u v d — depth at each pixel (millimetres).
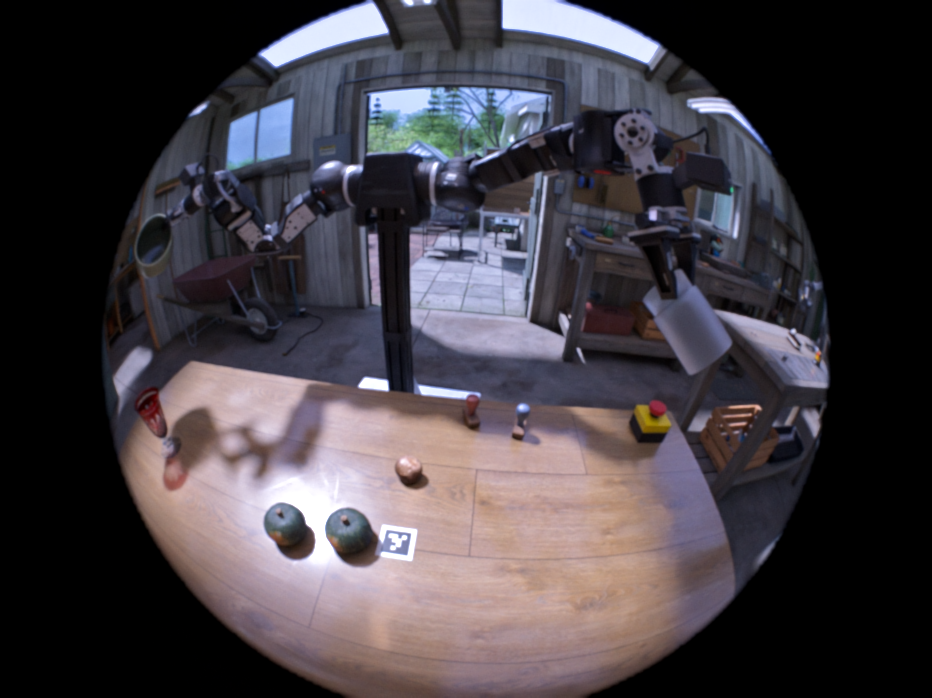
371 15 1135
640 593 323
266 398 662
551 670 233
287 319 2654
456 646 277
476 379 2030
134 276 2684
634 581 344
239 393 664
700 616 232
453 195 583
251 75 1439
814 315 1999
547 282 2608
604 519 452
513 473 542
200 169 443
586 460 569
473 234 6527
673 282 280
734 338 931
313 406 658
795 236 1600
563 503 485
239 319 2089
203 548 309
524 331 2651
